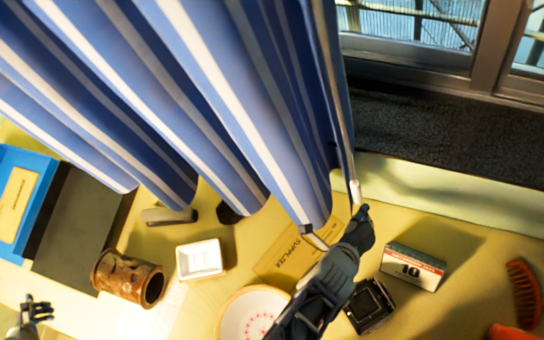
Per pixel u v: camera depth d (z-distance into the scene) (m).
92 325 1.231
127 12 0.450
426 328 1.066
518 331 0.951
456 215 1.115
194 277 1.168
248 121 0.520
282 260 1.184
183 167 0.976
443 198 1.032
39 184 1.343
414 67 0.828
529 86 0.797
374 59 0.847
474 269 1.085
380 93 0.883
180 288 1.216
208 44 0.388
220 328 1.118
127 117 0.742
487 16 0.639
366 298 0.972
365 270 1.138
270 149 0.599
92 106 0.655
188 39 0.380
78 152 0.875
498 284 1.063
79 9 0.405
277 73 0.495
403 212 1.165
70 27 0.419
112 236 1.264
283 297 1.111
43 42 0.536
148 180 0.873
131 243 1.286
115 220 1.262
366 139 0.859
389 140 0.850
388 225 1.162
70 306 1.262
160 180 0.893
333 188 1.212
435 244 1.124
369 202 1.190
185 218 1.232
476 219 1.096
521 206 0.930
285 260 1.182
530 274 1.039
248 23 0.403
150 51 0.505
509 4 0.601
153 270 1.142
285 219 1.220
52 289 1.290
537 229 1.028
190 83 0.598
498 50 0.700
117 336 1.207
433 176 0.930
